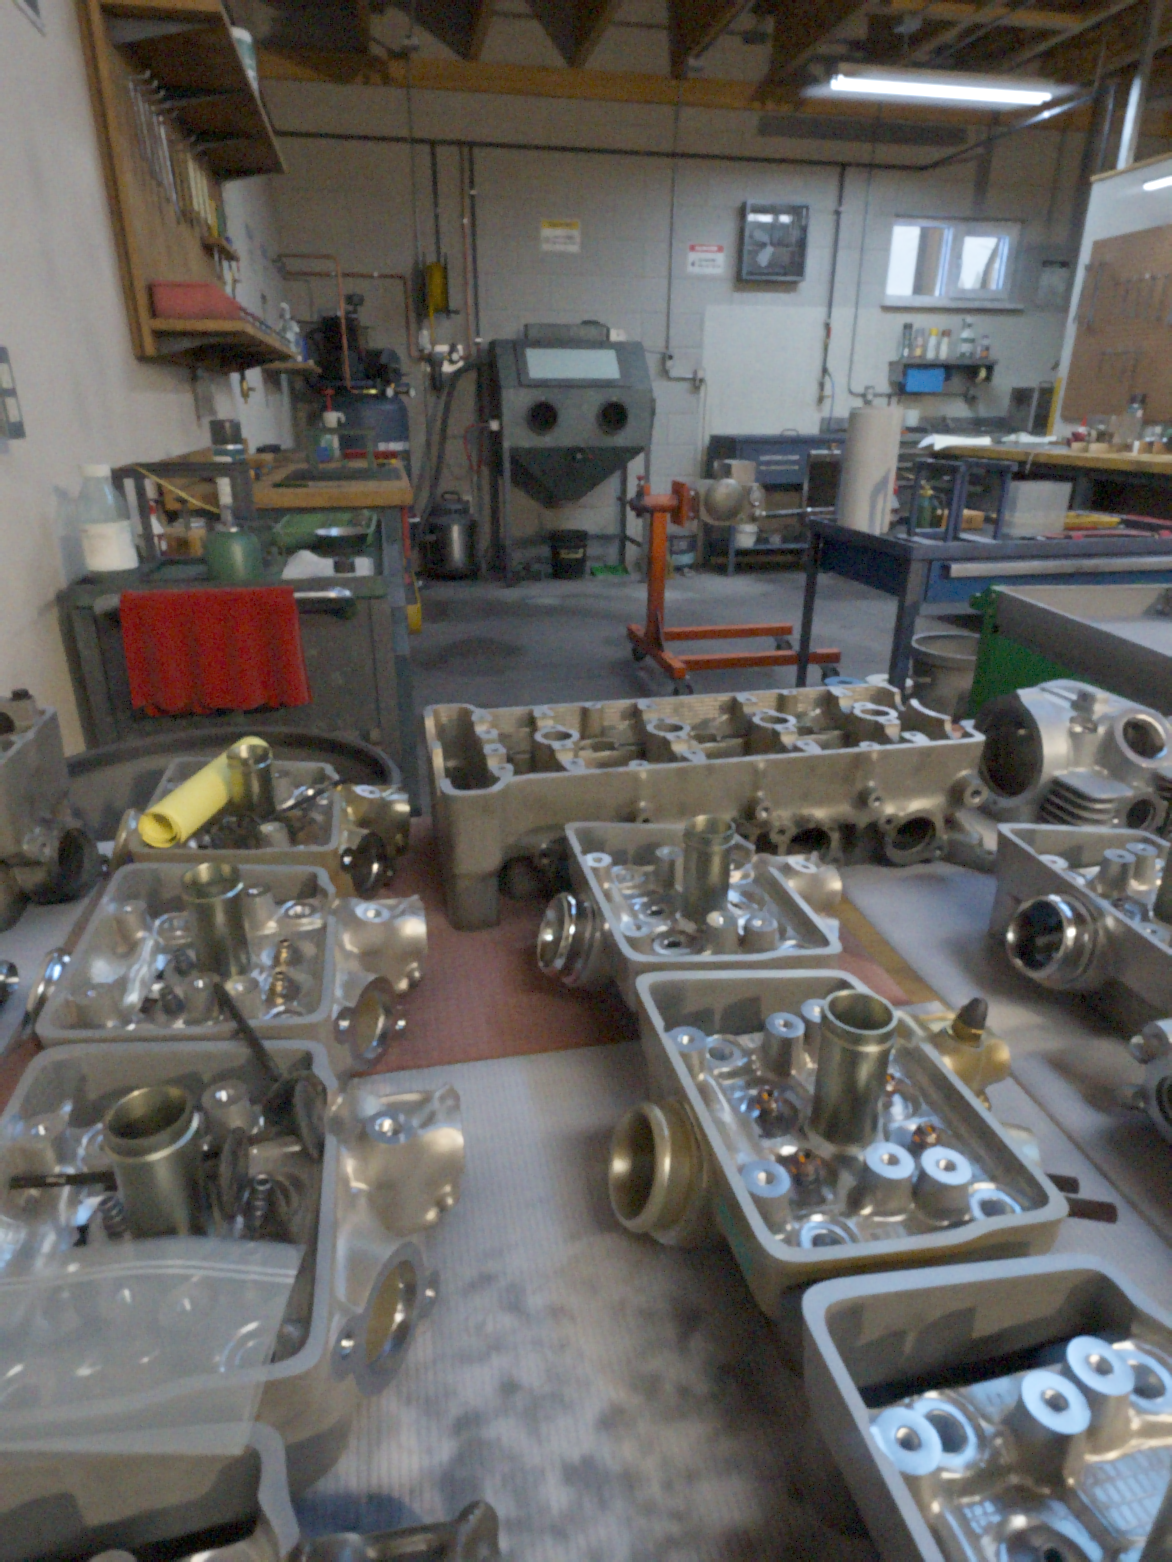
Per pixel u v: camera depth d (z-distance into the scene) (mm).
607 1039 514
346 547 1738
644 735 734
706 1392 331
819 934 503
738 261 5964
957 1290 293
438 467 5626
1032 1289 302
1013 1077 487
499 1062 496
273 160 2835
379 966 527
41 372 1413
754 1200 323
